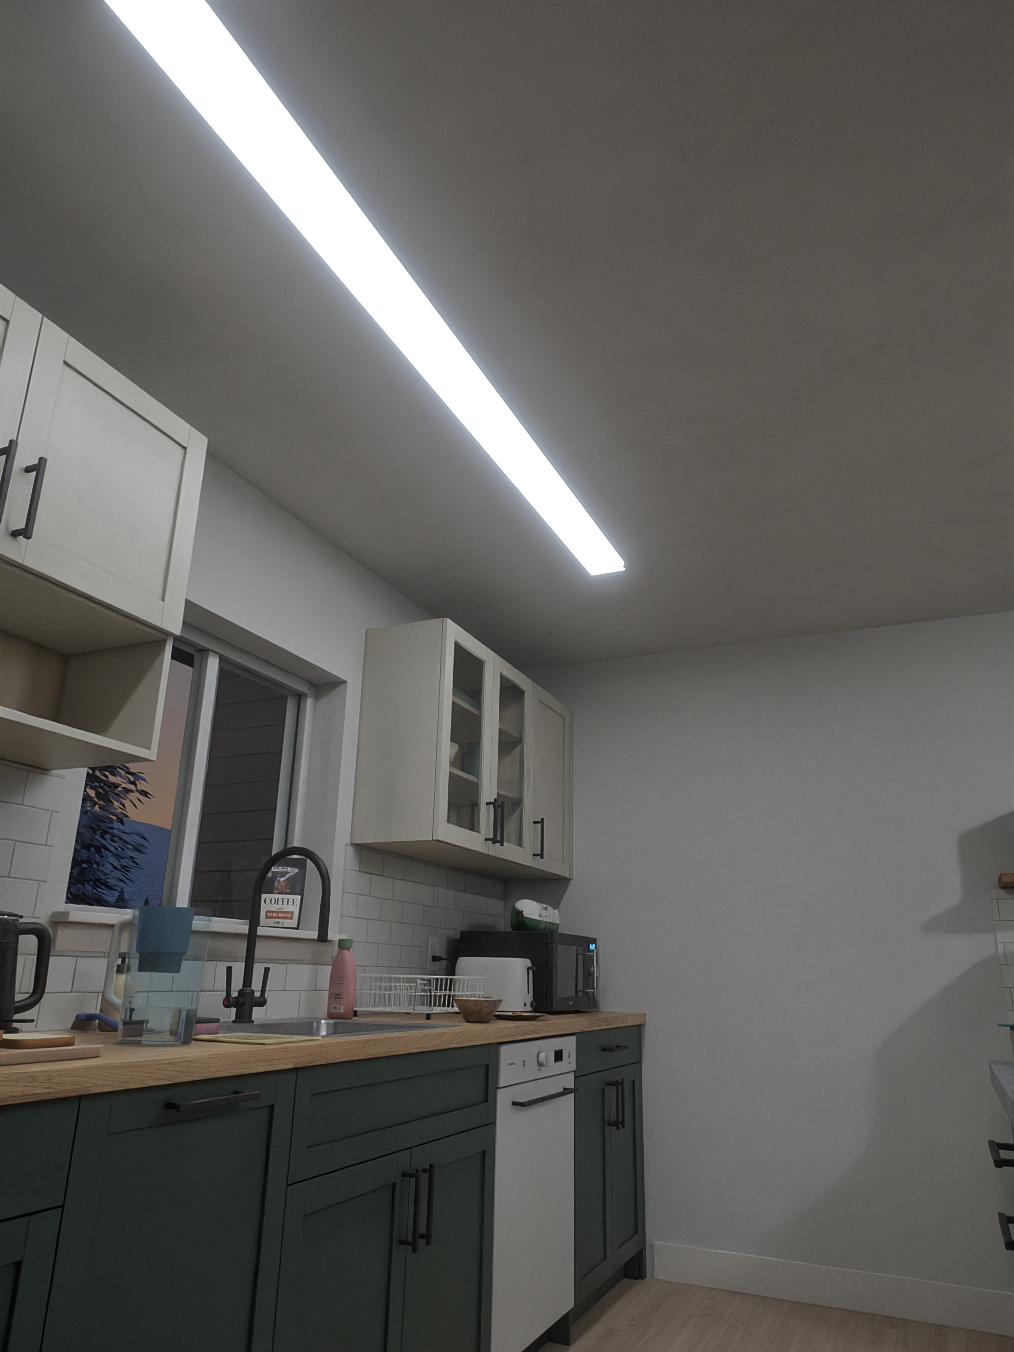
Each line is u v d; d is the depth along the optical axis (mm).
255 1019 2521
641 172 1673
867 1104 3288
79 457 1785
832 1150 3291
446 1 1389
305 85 1525
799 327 2057
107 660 2017
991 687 3520
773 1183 3337
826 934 3504
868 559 3169
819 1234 3234
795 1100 3385
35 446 1685
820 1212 3252
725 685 3955
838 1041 3383
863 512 2855
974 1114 3151
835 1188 3254
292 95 1543
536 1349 2706
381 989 3108
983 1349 2826
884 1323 3016
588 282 1938
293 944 2703
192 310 2050
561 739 4063
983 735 3482
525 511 2896
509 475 2608
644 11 1397
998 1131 3110
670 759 3959
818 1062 3390
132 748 1842
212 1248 1495
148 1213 1386
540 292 1970
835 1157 3281
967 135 1588
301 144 1583
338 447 2568
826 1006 3433
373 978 2988
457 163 1663
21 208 1788
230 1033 1947
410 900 3343
